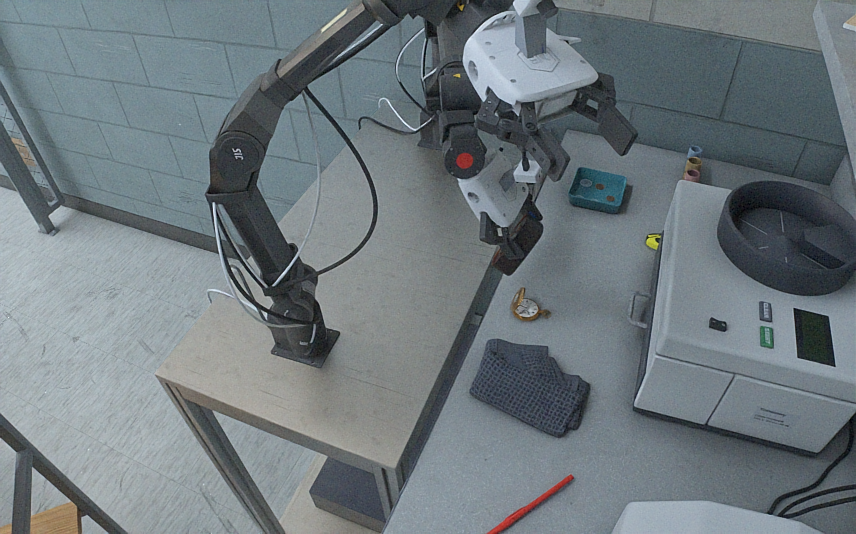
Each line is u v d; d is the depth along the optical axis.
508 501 0.787
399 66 1.523
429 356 0.950
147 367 2.080
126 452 1.832
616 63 1.288
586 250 1.135
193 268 2.448
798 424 0.756
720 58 1.184
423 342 0.971
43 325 2.244
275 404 0.894
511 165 0.942
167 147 2.149
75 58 2.012
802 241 0.819
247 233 0.767
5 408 1.960
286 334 0.929
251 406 0.893
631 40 1.238
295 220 1.209
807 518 0.739
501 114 0.553
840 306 0.754
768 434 0.793
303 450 1.830
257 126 0.638
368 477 1.497
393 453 0.829
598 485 0.797
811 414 0.734
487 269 1.090
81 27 1.888
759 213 0.894
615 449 0.835
